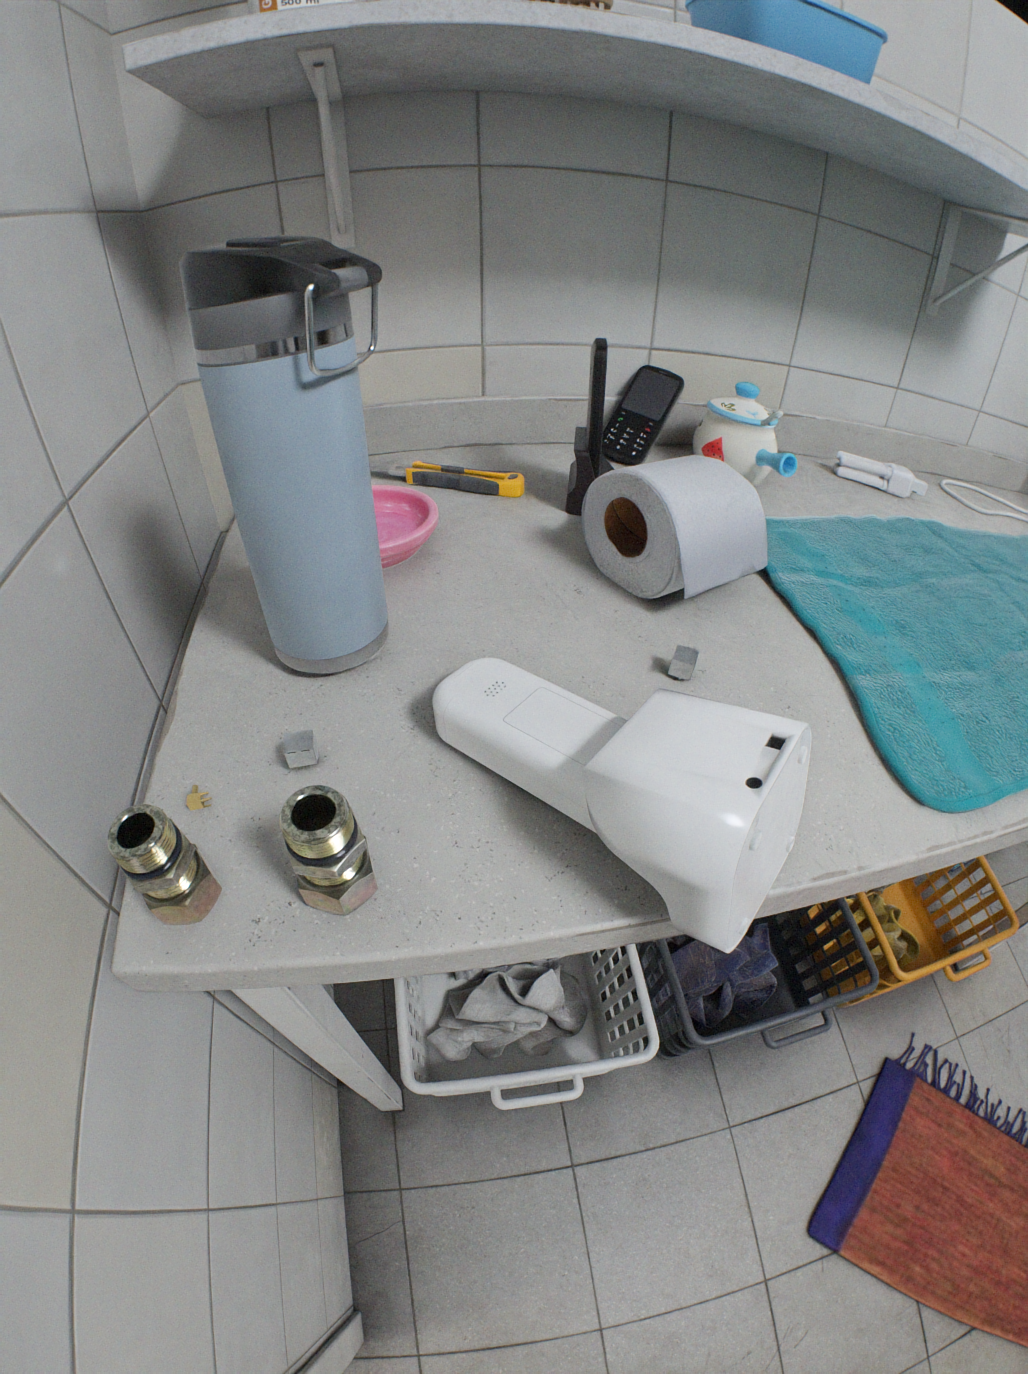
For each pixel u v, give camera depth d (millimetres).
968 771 294
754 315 516
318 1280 594
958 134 189
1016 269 399
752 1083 927
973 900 1107
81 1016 294
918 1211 694
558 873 275
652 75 248
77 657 345
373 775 318
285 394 228
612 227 445
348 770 321
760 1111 891
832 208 399
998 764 295
